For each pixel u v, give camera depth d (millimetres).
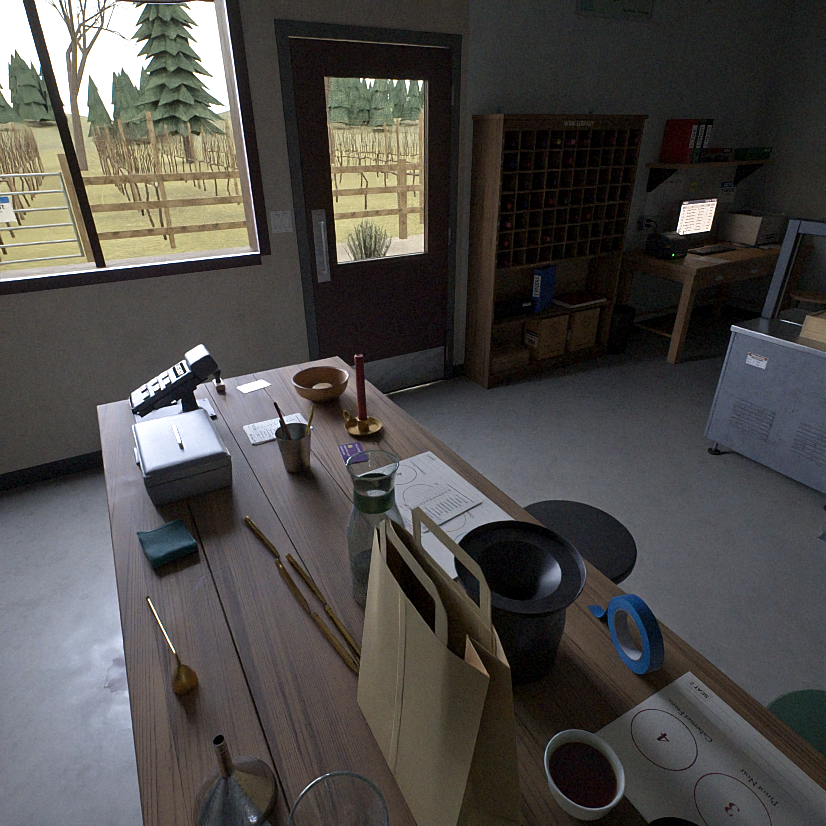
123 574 920
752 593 2165
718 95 4281
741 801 600
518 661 697
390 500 779
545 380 4019
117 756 1621
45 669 1887
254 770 604
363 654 669
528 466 2996
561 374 4114
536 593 715
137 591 885
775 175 4713
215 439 1158
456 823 504
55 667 1894
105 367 2843
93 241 2654
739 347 2772
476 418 3499
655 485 2826
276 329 3229
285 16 2621
